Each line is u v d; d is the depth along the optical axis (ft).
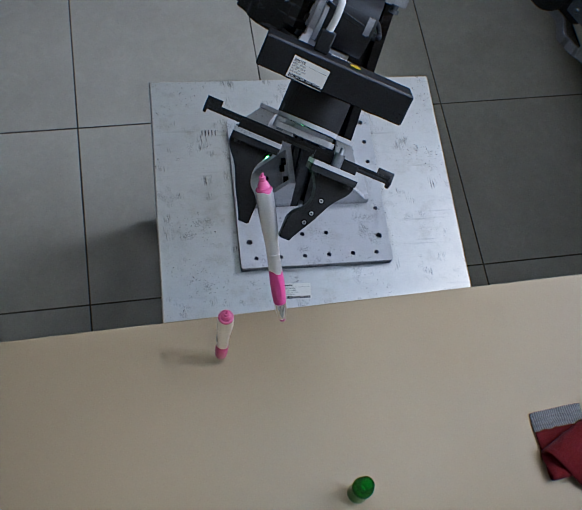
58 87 6.218
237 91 4.542
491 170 6.393
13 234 5.710
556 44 6.971
